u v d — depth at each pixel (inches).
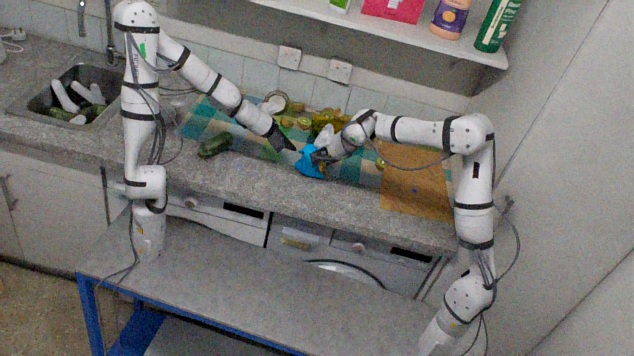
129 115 46.70
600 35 42.19
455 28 58.83
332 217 61.10
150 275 55.81
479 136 42.60
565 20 48.04
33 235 76.31
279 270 60.15
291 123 72.28
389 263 67.44
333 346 53.81
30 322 79.44
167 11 72.64
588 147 49.43
